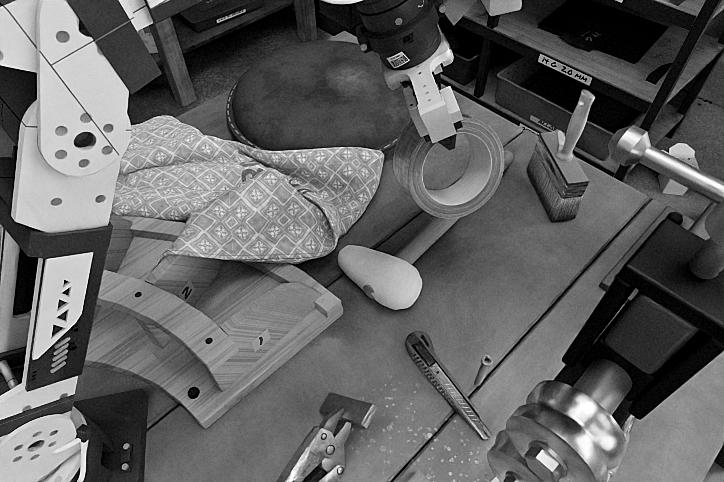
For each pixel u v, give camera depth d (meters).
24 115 0.263
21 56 0.241
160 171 0.725
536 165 0.733
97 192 0.312
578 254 0.675
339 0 0.354
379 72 0.819
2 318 0.378
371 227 0.705
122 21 0.259
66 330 0.351
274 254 0.603
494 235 0.696
